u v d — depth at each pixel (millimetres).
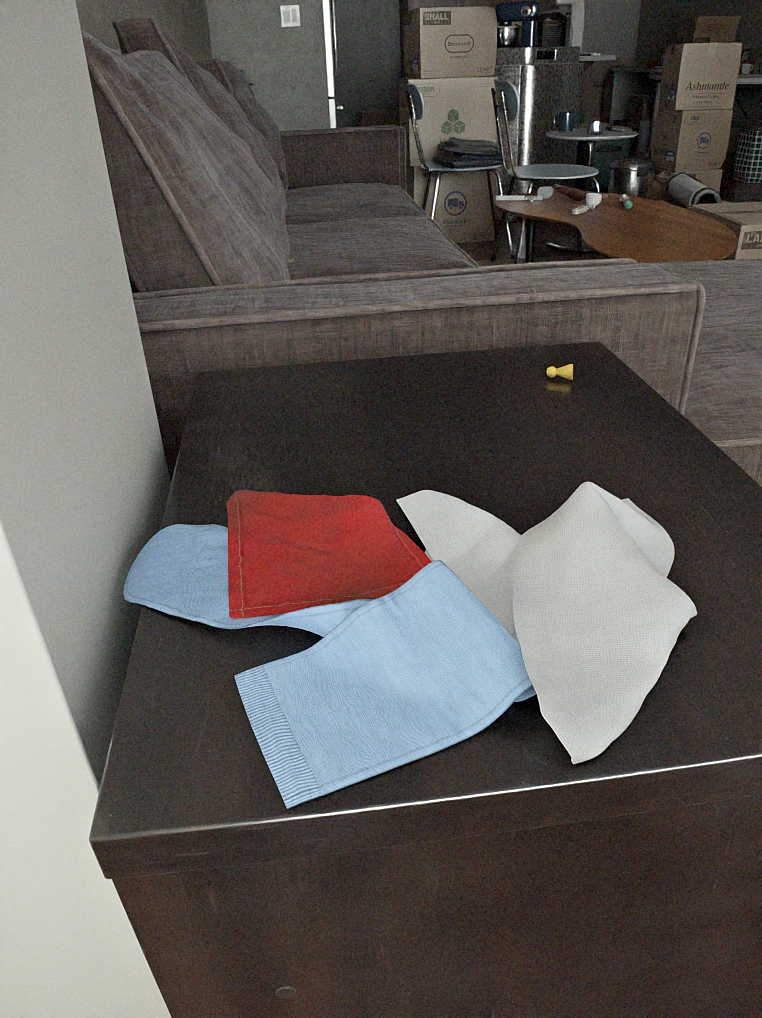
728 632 412
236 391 740
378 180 3096
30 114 415
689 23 6499
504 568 462
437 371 763
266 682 390
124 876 332
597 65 8497
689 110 4020
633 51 8500
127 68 904
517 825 345
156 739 364
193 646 421
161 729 369
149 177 897
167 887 344
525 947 410
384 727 362
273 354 873
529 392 708
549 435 628
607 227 2489
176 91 1199
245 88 2514
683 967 449
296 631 429
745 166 5680
